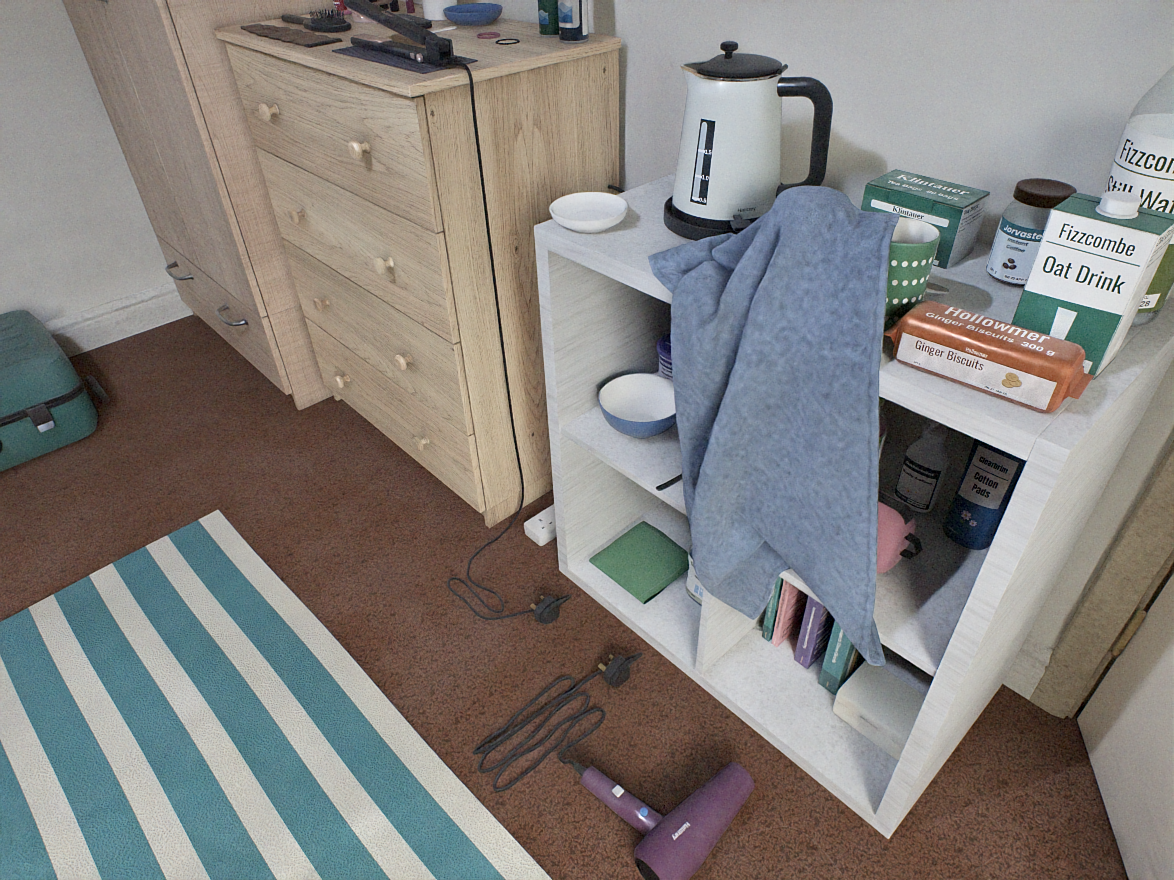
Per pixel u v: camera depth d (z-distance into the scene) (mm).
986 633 863
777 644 1405
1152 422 1010
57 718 1368
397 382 1705
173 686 1414
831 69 1123
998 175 1017
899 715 1229
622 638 1475
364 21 1569
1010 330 746
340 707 1367
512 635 1489
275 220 1843
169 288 2513
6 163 2090
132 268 2422
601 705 1361
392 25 1243
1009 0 921
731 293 908
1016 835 1162
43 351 1924
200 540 1717
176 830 1202
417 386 1630
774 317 877
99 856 1174
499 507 1719
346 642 1488
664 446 1305
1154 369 856
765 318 880
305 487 1861
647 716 1341
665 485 1223
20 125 2075
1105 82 887
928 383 783
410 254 1384
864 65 1084
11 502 1851
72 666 1456
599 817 1204
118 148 2254
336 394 2075
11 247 2181
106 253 2353
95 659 1468
